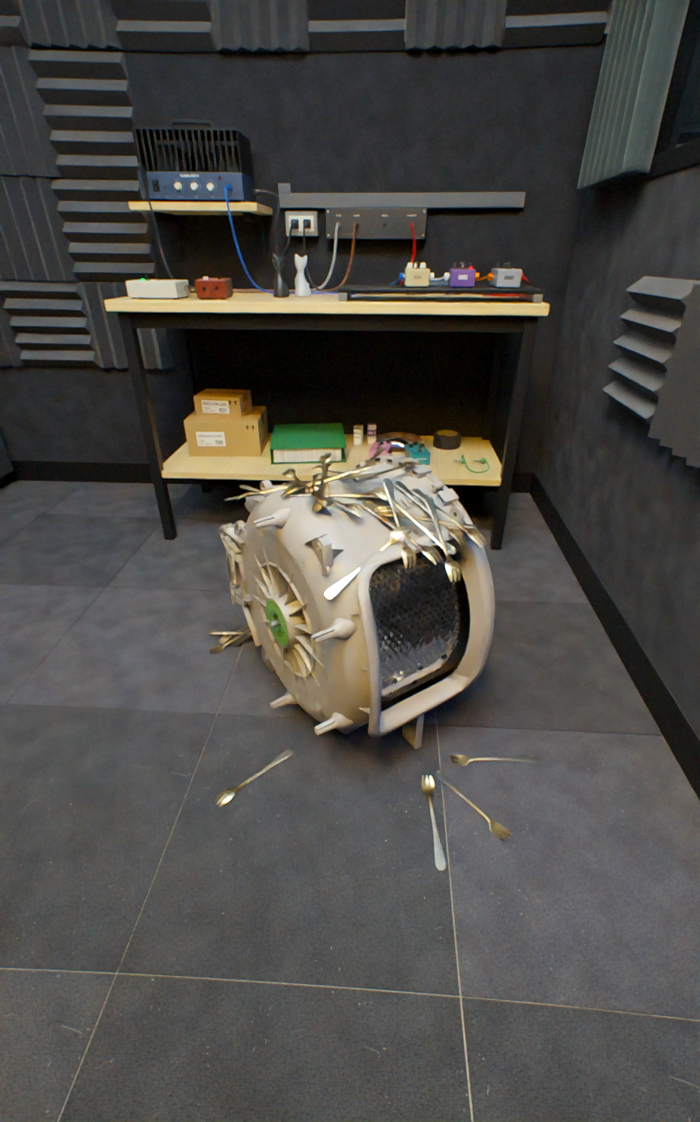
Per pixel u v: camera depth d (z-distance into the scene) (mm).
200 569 1744
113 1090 674
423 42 1582
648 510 1252
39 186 1804
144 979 769
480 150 1707
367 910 846
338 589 850
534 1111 658
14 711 1208
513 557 1817
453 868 904
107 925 828
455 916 839
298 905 852
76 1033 720
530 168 1723
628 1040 715
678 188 1180
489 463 1865
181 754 1106
